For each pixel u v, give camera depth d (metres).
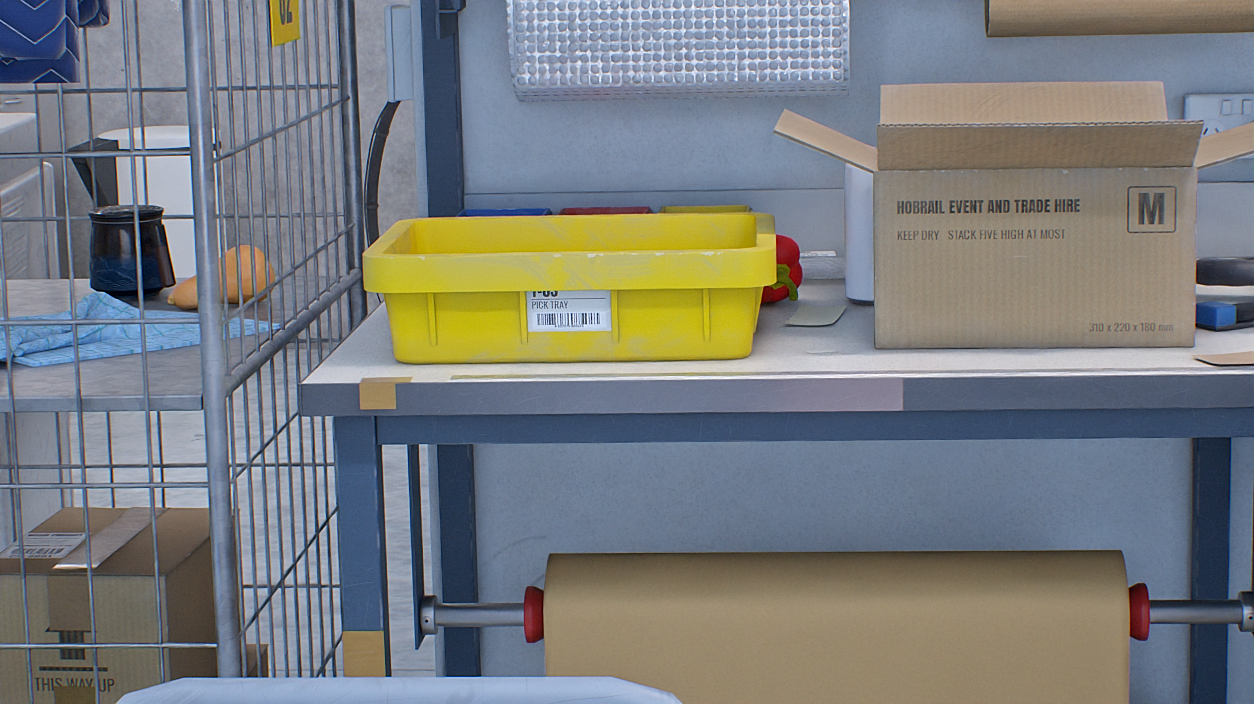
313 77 7.740
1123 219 2.521
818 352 2.558
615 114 3.164
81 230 7.869
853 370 2.463
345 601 2.551
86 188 7.421
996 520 3.222
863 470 3.222
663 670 2.692
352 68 3.131
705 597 2.686
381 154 6.973
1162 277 2.527
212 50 2.425
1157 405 2.413
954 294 2.551
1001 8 2.894
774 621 2.677
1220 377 2.404
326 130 7.765
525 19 2.868
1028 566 2.684
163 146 7.316
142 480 6.164
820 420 2.492
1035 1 2.889
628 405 2.446
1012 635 2.661
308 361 2.872
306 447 6.487
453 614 2.752
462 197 3.165
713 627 2.682
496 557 3.273
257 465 3.232
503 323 2.527
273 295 3.022
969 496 3.219
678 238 2.764
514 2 2.866
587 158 3.176
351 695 1.222
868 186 2.808
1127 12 2.888
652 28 2.862
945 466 3.214
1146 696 3.249
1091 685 2.665
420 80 3.172
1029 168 2.735
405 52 3.182
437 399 2.457
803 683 2.684
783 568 2.701
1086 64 3.116
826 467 3.224
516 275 2.496
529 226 2.770
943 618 2.665
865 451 3.217
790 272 2.844
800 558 2.715
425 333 2.534
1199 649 3.184
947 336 2.559
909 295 2.555
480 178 3.189
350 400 2.463
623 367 2.506
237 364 2.589
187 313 2.880
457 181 3.142
